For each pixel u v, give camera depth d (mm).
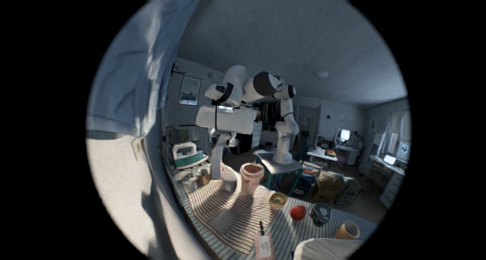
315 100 2726
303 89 2352
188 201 192
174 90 1231
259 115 3380
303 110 5040
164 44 71
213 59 1375
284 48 889
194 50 941
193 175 274
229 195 286
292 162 742
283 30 529
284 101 649
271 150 3279
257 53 1173
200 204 201
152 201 115
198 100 1773
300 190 996
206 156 603
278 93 596
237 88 264
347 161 1594
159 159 585
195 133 1397
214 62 1505
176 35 117
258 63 1524
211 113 267
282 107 680
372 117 843
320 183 1041
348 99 1458
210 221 139
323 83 1481
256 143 3589
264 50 1056
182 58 1073
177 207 488
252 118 270
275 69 1653
